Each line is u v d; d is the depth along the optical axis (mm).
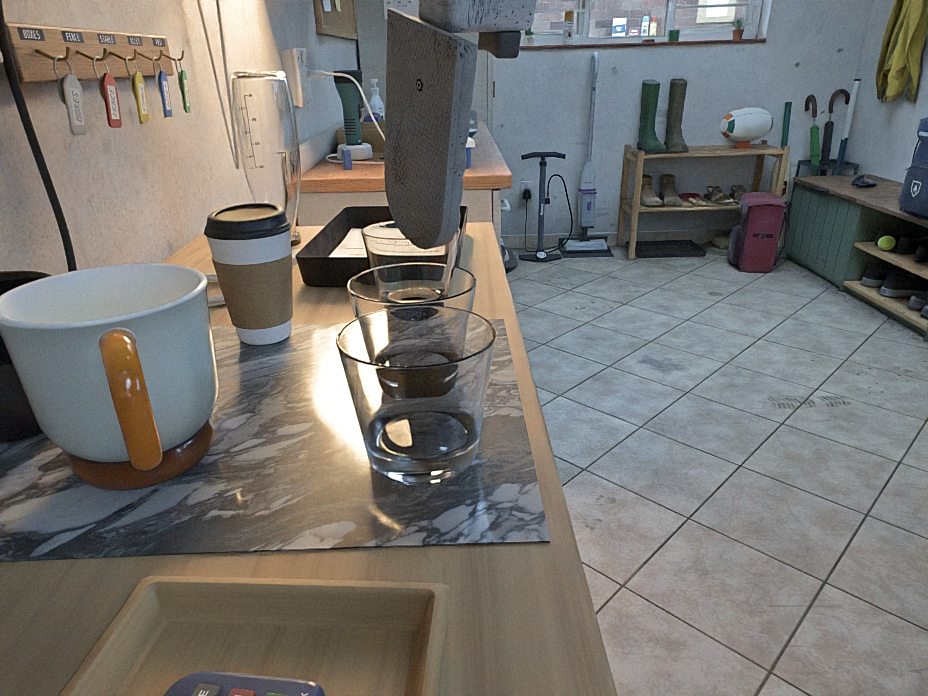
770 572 1531
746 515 1718
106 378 316
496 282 686
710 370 2501
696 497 1789
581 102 3818
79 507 349
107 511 345
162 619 268
